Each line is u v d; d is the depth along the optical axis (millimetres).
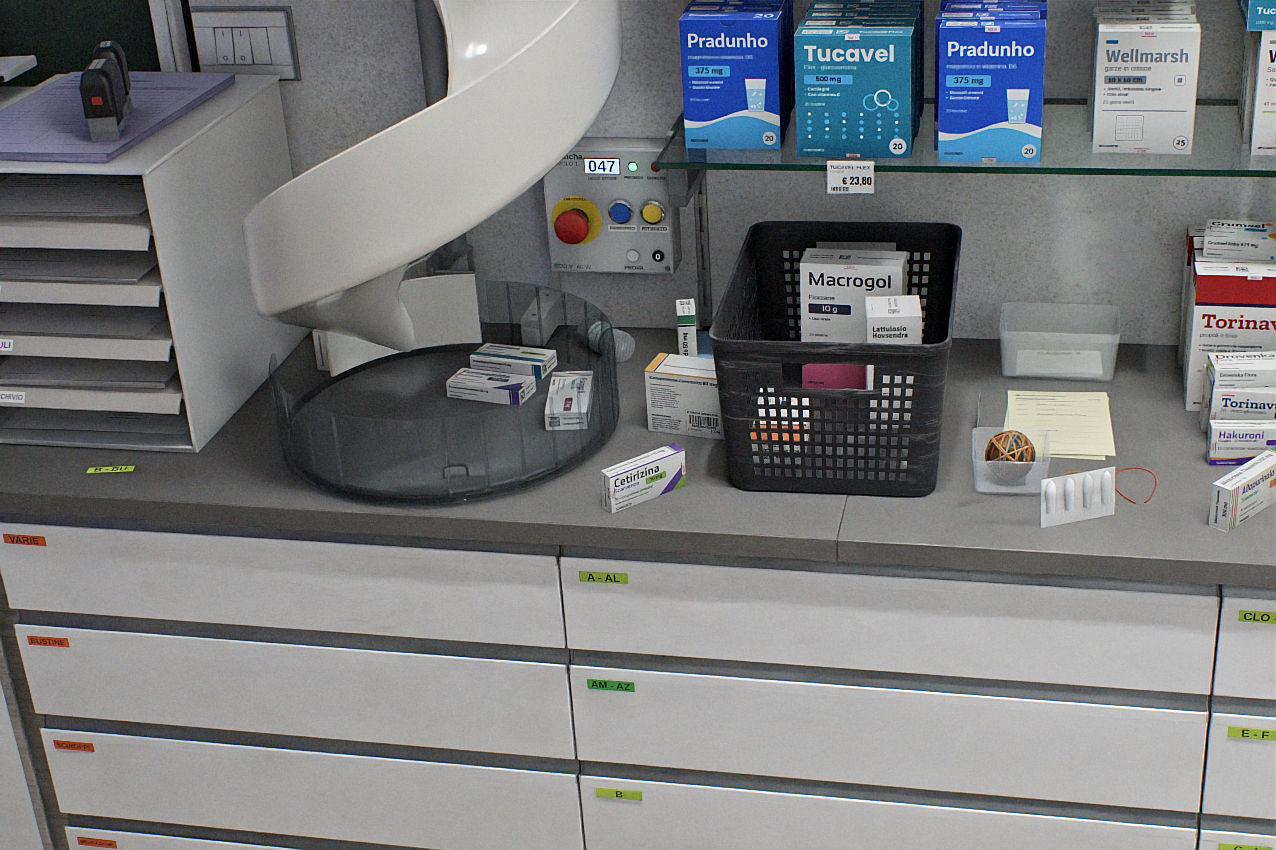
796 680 1835
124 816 2104
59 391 1969
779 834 1913
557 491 1848
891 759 1840
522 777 1953
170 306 1898
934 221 2077
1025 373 2022
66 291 1906
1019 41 1745
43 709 2057
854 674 1822
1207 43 1926
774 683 1829
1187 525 1715
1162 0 1848
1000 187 2043
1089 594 1709
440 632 1890
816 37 1794
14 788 2122
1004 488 1800
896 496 1798
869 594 1760
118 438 2004
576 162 2086
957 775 1832
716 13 1855
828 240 2024
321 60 2149
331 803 2028
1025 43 1745
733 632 1813
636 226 2106
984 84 1771
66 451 1996
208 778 2050
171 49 2173
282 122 2151
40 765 2120
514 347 2100
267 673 1964
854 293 1956
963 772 1829
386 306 1907
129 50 2230
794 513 1779
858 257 1962
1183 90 1765
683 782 1923
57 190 1980
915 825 1870
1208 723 1768
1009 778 1820
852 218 2097
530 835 1987
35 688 2045
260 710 1989
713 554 1795
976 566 1710
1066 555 1684
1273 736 1733
